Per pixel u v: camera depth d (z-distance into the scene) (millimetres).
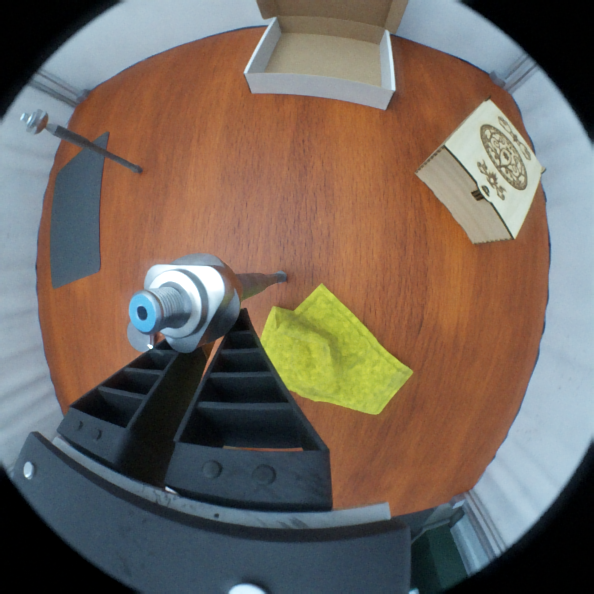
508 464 273
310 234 340
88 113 352
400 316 339
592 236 135
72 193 372
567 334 221
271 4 183
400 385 345
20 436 223
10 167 200
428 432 354
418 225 323
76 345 414
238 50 307
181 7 164
